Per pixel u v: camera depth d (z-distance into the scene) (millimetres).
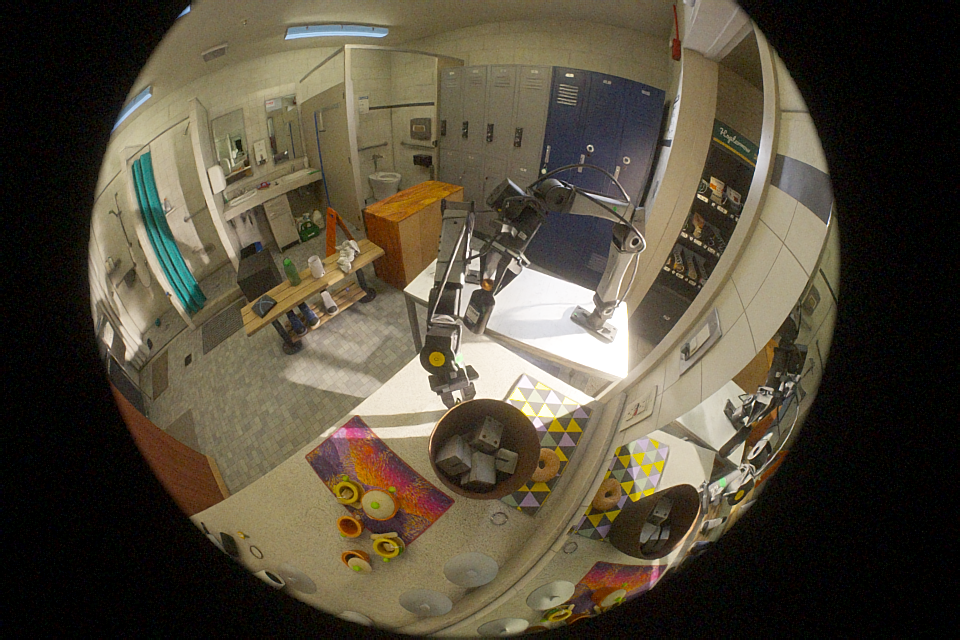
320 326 1624
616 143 1363
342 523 209
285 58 1518
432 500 311
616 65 1259
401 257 1749
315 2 704
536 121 1683
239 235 2121
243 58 1013
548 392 532
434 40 2142
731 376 121
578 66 1487
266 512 154
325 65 2013
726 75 516
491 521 272
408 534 233
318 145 2043
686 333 293
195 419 591
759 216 134
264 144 1894
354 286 1831
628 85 1060
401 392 527
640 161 1302
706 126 592
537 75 1447
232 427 747
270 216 2062
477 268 972
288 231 2335
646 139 1189
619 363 603
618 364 600
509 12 1325
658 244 1091
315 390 1195
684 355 263
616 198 424
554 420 467
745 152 511
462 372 386
